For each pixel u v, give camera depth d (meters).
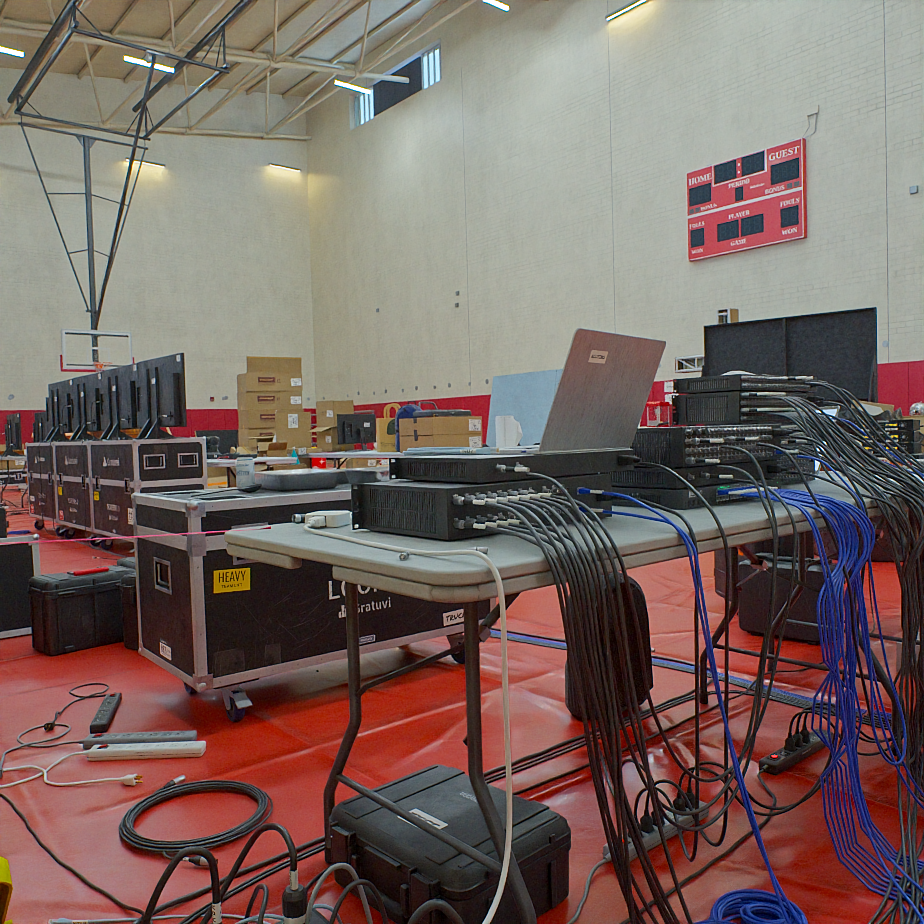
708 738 2.370
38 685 3.071
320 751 2.358
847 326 11.148
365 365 27.495
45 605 3.476
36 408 24.099
